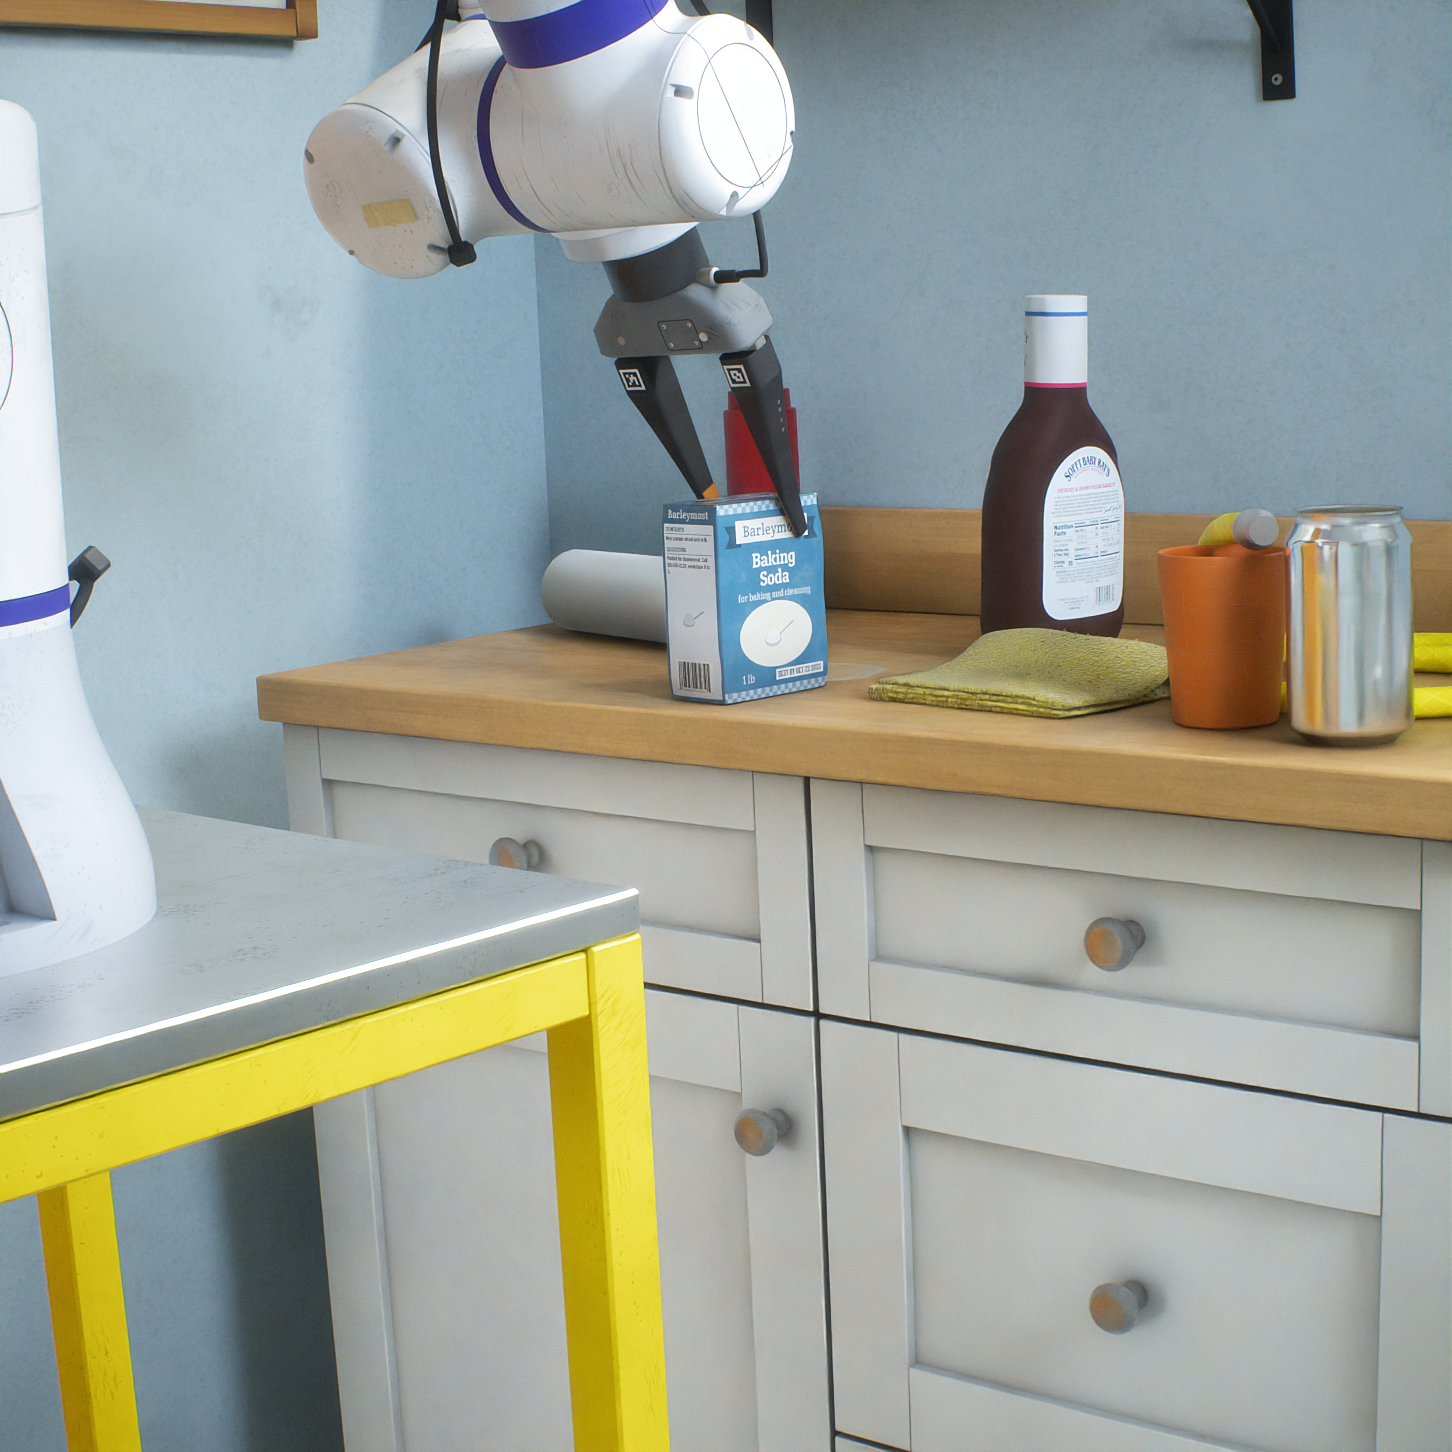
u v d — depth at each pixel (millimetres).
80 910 809
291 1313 2002
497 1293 1710
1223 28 1709
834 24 1913
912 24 1869
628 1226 883
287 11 1875
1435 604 1645
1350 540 1253
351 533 2003
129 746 1845
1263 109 1700
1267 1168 1305
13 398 804
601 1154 872
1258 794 1254
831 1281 1507
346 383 1987
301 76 1927
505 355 2124
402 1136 1746
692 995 1547
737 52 1187
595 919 860
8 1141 691
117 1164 719
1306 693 1278
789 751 1440
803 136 1948
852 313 1945
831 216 1943
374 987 788
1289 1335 1320
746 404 1467
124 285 1812
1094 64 1777
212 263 1874
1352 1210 1277
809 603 1545
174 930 841
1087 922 1363
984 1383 1451
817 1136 1497
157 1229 1890
